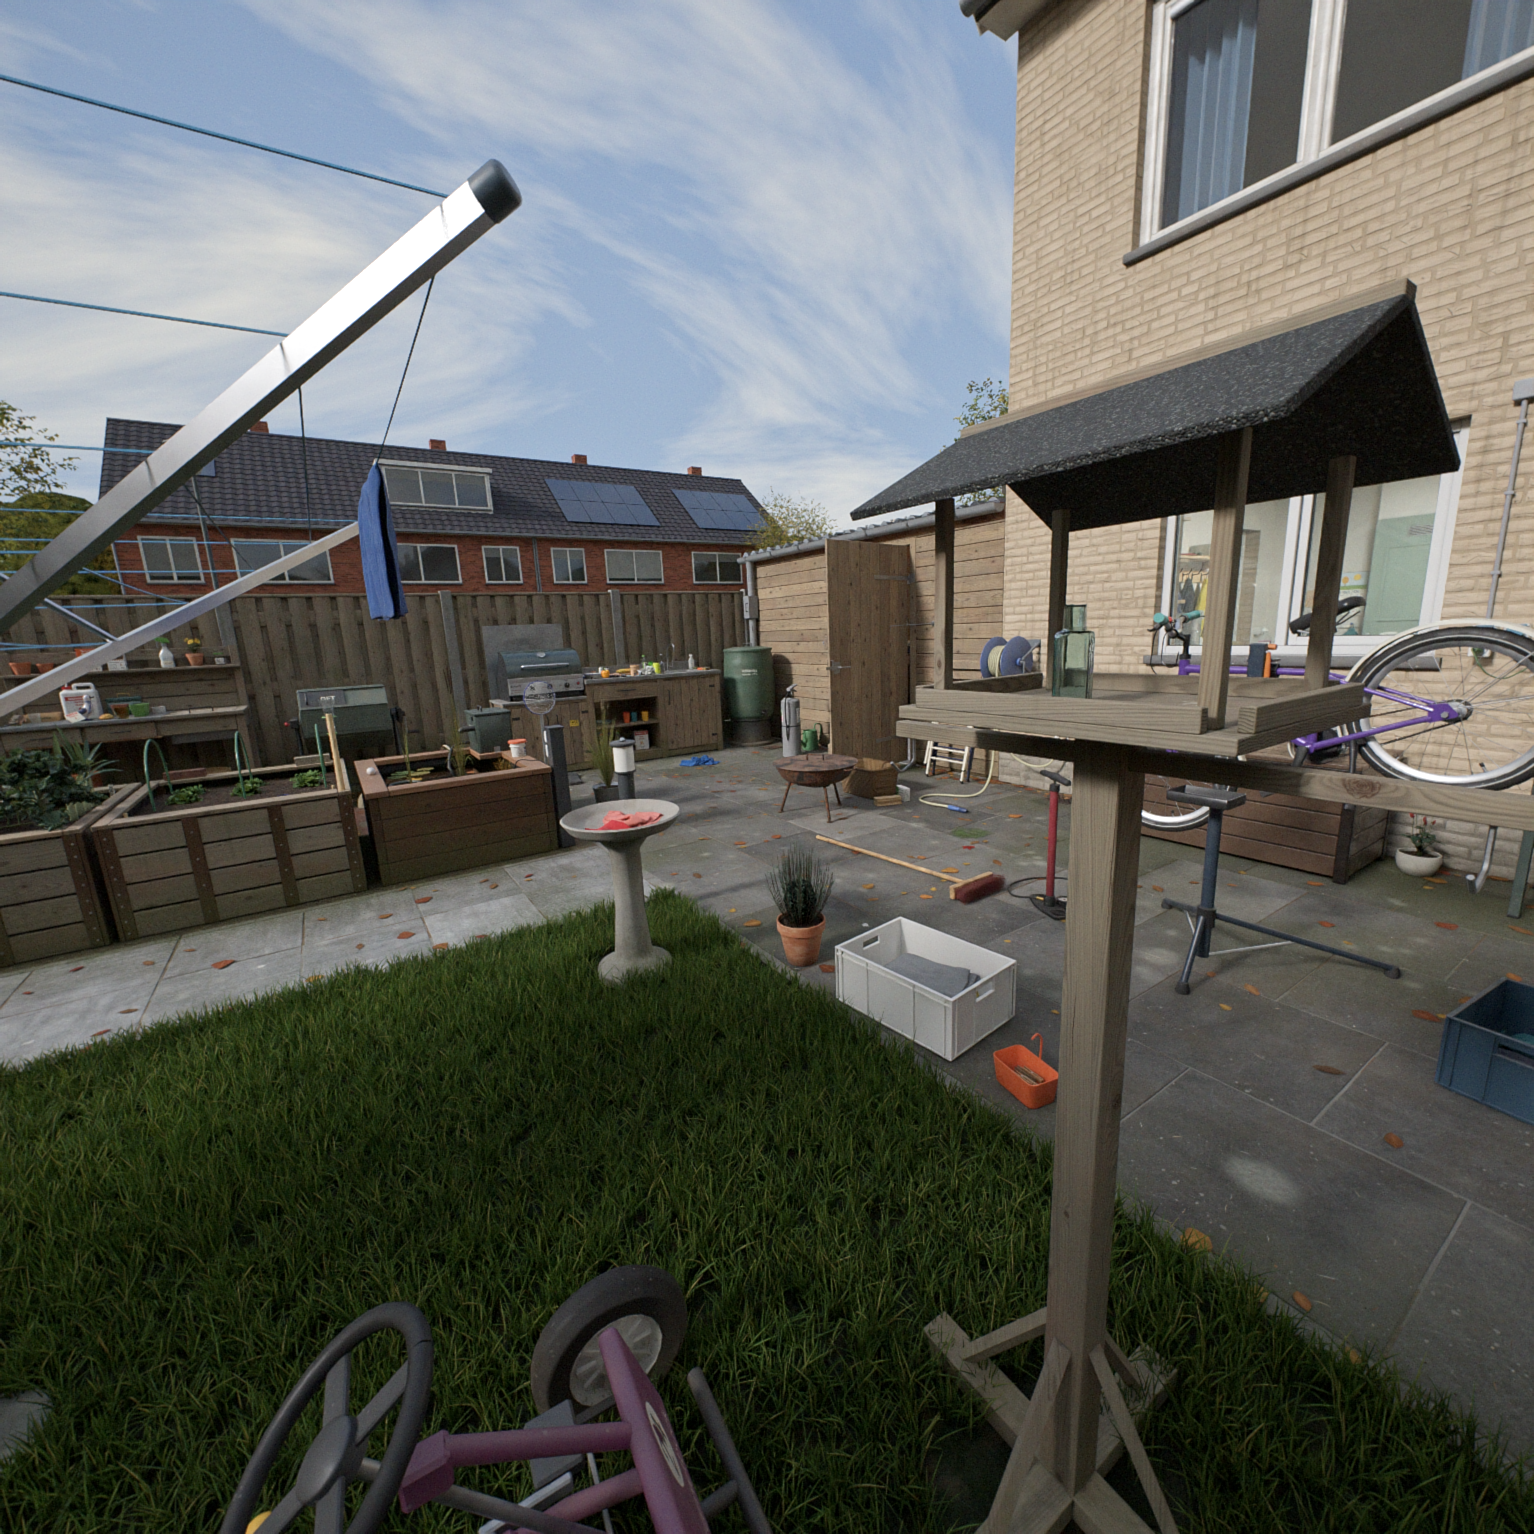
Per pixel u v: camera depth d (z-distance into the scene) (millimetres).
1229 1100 1877
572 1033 2266
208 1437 1177
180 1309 1369
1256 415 473
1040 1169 1621
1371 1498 984
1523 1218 1482
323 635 6081
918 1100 1871
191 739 5224
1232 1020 2242
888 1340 1261
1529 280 2936
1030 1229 1484
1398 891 3185
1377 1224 1483
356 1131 1906
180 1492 1069
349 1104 1956
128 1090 2070
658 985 2626
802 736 7997
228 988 2751
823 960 2767
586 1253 1440
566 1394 1105
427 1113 1893
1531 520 3031
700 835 4545
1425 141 3130
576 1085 1987
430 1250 1500
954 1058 2088
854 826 4594
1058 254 4623
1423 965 2528
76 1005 2668
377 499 1386
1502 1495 960
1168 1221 1425
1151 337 4216
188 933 3313
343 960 2952
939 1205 1539
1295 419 696
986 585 5514
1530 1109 1733
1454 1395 1159
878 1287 1338
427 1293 1421
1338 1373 1180
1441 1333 1257
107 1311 1360
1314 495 3759
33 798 3207
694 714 7548
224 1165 1698
